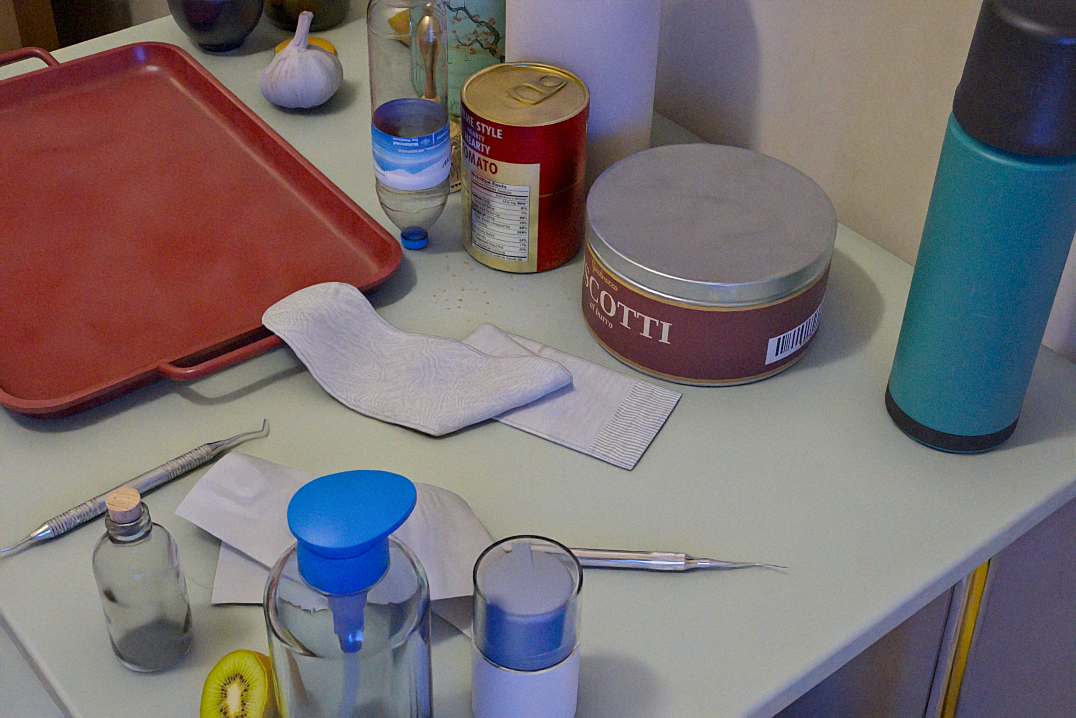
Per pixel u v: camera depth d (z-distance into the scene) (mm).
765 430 872
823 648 749
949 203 776
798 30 1021
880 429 875
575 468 844
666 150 959
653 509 821
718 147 962
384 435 861
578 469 843
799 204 916
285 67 1106
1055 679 1075
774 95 1065
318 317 900
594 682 729
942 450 863
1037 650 1078
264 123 1078
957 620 998
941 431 852
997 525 818
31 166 1063
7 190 1039
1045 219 757
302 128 1116
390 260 954
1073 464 856
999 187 749
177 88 1152
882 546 804
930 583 787
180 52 1155
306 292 924
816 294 895
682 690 727
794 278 864
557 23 964
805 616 765
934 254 799
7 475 829
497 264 981
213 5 1154
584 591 774
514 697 676
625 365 914
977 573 965
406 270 983
